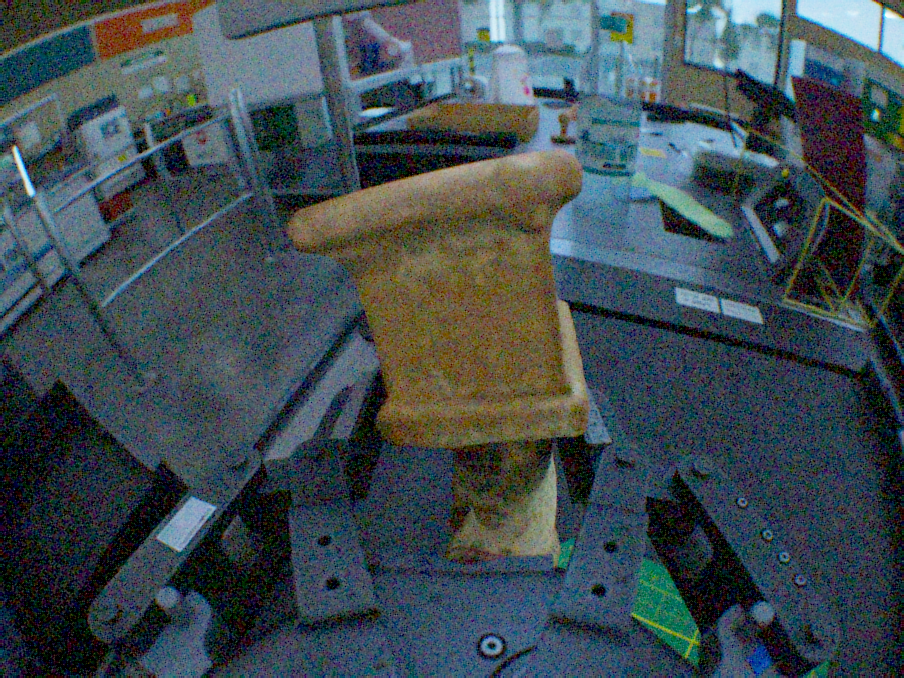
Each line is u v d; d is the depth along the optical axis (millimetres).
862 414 231
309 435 271
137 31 4007
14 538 314
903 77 1910
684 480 75
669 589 176
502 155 808
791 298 362
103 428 424
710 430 255
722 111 3714
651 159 749
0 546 295
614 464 82
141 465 401
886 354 276
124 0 3457
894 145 2165
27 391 672
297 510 66
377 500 243
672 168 709
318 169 2791
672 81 3983
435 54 3213
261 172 2057
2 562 276
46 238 2322
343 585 52
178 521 65
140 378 1500
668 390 288
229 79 2074
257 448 260
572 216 516
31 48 2385
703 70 3676
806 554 167
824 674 100
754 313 346
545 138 862
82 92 3646
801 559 165
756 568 50
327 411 112
